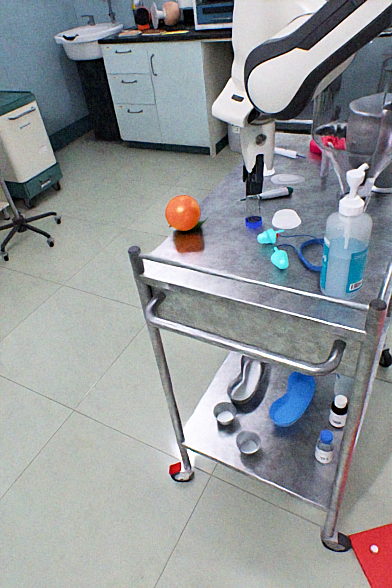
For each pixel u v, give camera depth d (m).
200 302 0.823
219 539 1.237
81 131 4.166
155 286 0.831
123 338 1.928
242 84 0.656
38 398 1.727
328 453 1.084
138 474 1.422
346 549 1.143
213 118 3.202
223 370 1.408
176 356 1.802
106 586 1.183
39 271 2.438
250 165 0.758
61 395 1.723
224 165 3.211
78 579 1.206
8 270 2.488
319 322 0.676
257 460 1.155
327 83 0.566
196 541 1.241
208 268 0.745
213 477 1.381
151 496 1.360
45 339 1.992
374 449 1.382
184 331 0.757
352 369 0.732
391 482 1.296
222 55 3.102
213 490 1.348
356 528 1.212
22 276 2.421
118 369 1.789
